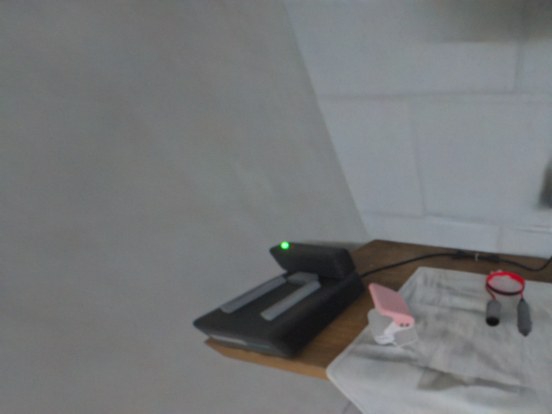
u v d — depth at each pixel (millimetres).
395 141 389
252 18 273
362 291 335
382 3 280
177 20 218
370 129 384
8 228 160
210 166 258
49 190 172
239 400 330
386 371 226
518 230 458
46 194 171
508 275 396
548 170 371
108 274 204
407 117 361
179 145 233
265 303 249
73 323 191
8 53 151
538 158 362
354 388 238
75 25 171
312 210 396
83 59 177
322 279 296
